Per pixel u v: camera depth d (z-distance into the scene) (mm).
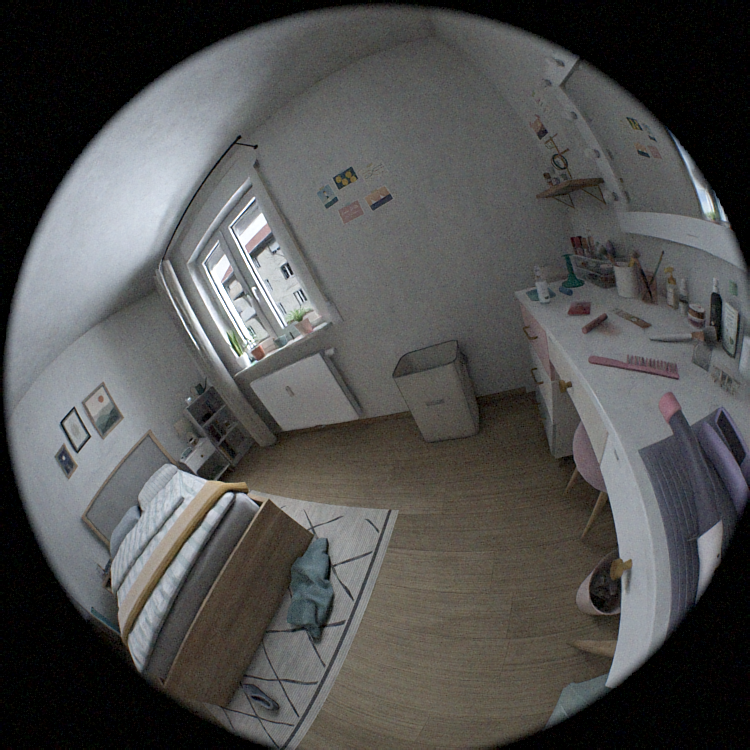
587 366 342
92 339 1120
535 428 1145
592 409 318
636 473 155
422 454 1422
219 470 2216
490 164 743
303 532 1132
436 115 630
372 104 640
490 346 1324
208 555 656
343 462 1697
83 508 630
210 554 665
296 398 1936
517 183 758
